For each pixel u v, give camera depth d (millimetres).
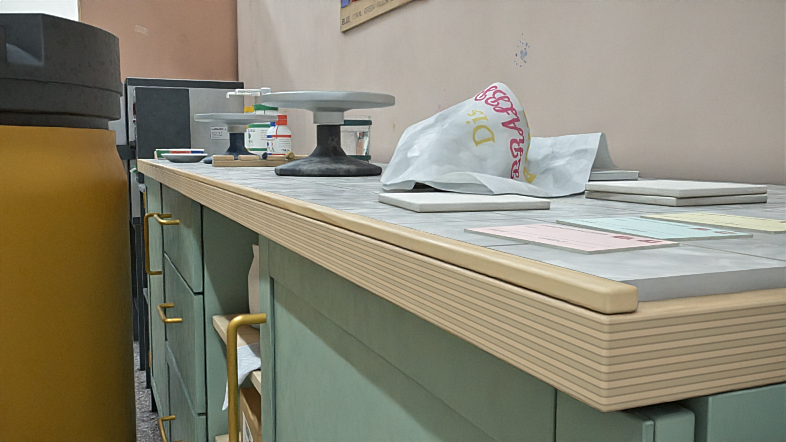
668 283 246
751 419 251
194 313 1364
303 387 650
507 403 315
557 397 280
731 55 891
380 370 470
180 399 1655
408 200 499
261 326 784
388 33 1894
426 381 392
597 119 1129
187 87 2941
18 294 1272
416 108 1750
